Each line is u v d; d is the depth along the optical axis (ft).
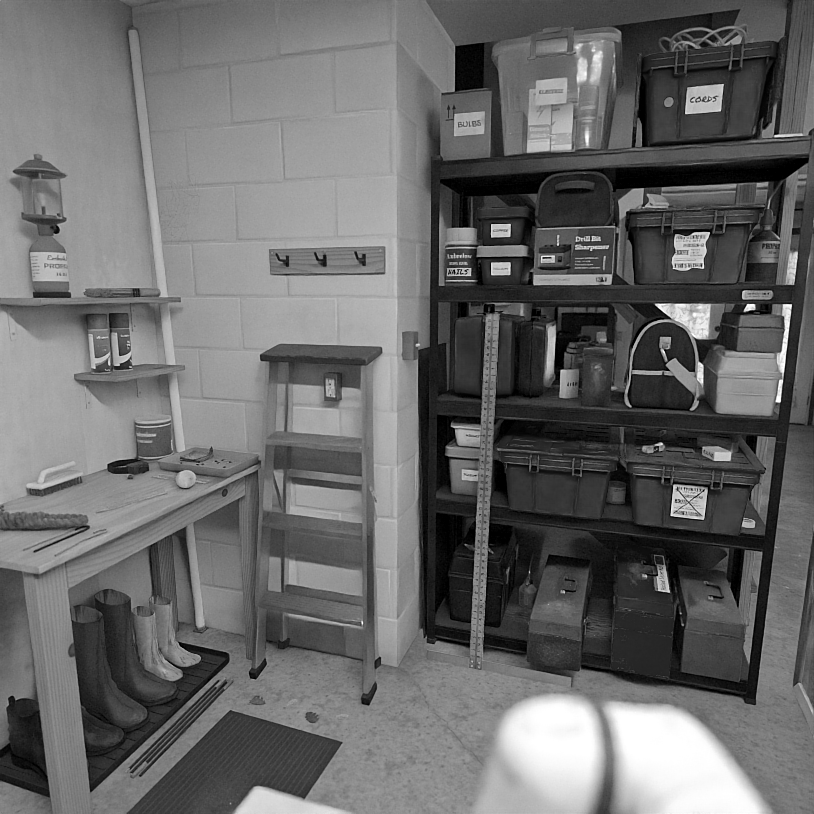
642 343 7.093
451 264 7.603
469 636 8.243
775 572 10.617
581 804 1.278
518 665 7.939
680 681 7.425
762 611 6.970
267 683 7.562
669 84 6.232
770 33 8.166
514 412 7.507
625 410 7.092
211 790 5.914
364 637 7.102
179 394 8.236
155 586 8.348
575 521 7.501
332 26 6.704
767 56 5.870
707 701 7.243
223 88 7.245
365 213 6.955
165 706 7.118
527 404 7.448
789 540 12.005
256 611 7.551
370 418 6.999
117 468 7.197
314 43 6.800
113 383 7.558
